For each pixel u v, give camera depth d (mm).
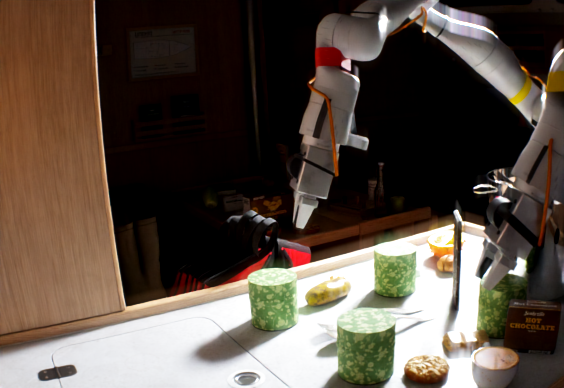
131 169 3146
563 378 614
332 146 836
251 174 3540
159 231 3297
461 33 1072
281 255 1139
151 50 3070
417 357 734
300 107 4026
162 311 964
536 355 718
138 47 3028
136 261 2031
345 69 884
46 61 791
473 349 760
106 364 780
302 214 862
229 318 936
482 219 3203
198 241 3437
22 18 756
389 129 4034
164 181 3261
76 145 842
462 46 1075
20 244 819
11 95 773
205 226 3444
